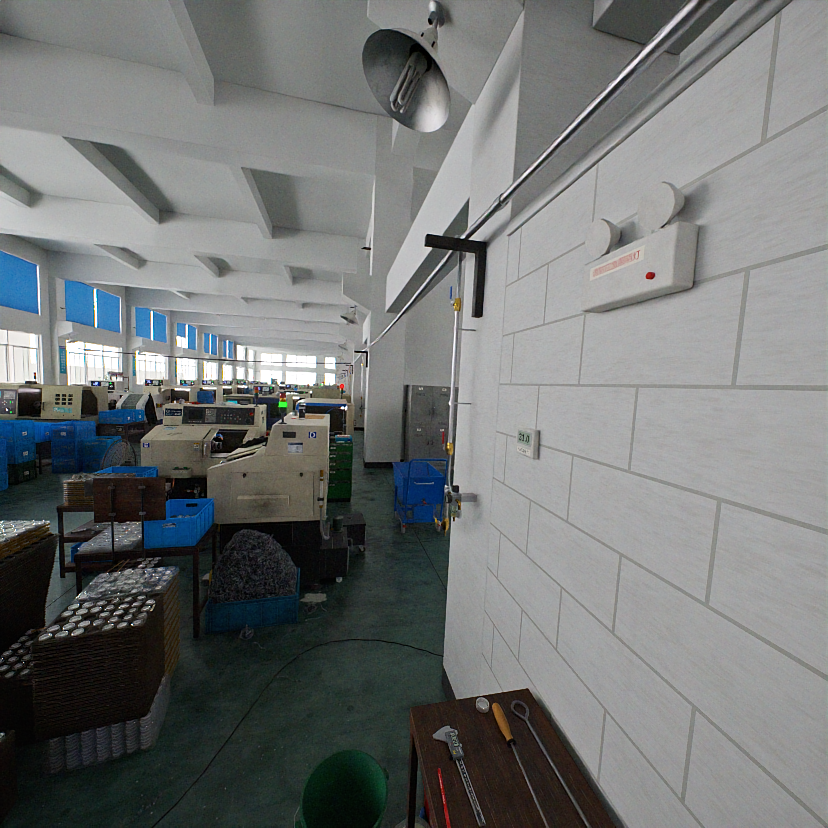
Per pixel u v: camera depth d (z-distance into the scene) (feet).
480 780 2.907
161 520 7.567
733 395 2.015
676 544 2.323
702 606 2.151
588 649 3.080
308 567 9.870
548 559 3.678
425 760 3.042
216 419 14.324
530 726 3.369
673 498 2.352
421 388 24.069
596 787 2.947
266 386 29.958
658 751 2.409
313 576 9.924
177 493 13.238
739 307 1.997
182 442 12.879
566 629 3.371
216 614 8.016
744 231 1.983
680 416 2.320
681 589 2.281
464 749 3.150
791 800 1.718
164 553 7.576
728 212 2.067
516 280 4.488
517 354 4.416
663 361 2.450
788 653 1.743
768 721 1.816
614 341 2.885
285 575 8.721
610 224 2.707
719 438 2.082
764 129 1.901
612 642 2.823
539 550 3.840
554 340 3.677
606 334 2.973
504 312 4.788
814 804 1.637
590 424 3.129
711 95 2.180
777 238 1.833
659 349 2.483
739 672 1.949
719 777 2.033
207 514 8.565
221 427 14.127
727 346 2.053
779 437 1.802
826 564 1.619
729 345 2.042
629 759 2.636
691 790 2.186
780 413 1.801
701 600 2.157
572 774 2.985
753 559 1.899
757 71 1.941
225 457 13.723
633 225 2.730
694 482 2.218
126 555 7.408
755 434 1.905
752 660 1.891
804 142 1.736
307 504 9.606
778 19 1.853
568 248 3.493
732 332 2.029
